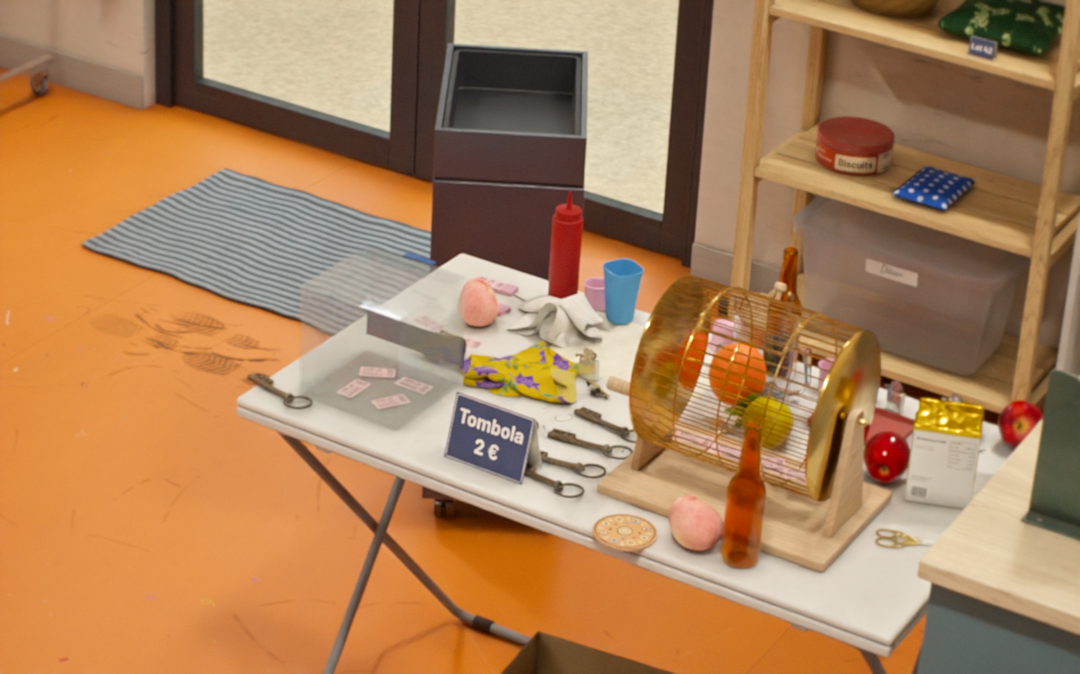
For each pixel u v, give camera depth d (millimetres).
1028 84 5672
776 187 6132
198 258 6304
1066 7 5163
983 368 5748
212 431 5553
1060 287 5812
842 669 4863
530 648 4546
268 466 5433
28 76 7104
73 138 6952
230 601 4962
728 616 5010
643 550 3801
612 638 4921
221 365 5826
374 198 6693
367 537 5201
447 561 5137
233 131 7047
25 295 6089
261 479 5383
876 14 5543
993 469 4071
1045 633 3455
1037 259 5410
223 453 5471
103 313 6026
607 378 4277
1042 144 5707
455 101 5183
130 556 5084
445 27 6579
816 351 5803
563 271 4471
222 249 6353
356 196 6698
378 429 4078
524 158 4875
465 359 4310
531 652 4556
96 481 5336
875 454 3973
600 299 4487
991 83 5721
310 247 6393
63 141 6930
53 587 4966
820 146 5741
